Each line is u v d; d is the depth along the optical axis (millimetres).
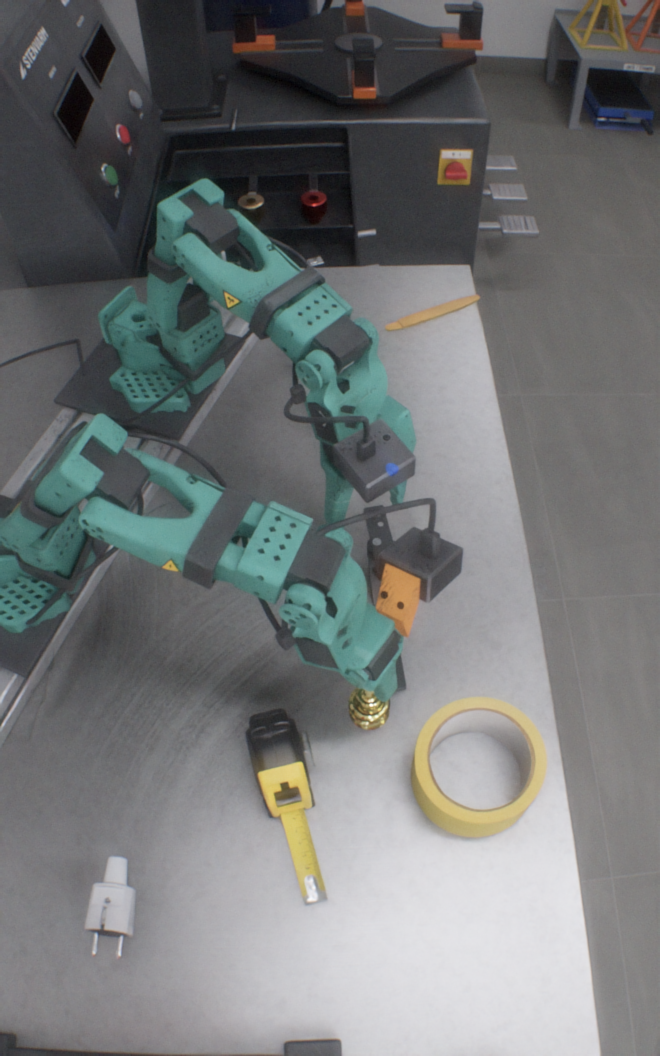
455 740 649
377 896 581
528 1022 529
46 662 670
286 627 500
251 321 564
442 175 1865
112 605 711
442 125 1752
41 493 483
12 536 533
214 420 829
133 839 599
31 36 807
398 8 2814
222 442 813
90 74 945
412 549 540
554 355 2130
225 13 2375
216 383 800
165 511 767
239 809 615
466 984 545
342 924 569
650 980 1301
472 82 1854
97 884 551
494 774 634
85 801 614
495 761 640
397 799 622
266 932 564
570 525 1831
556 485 1892
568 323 2202
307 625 480
